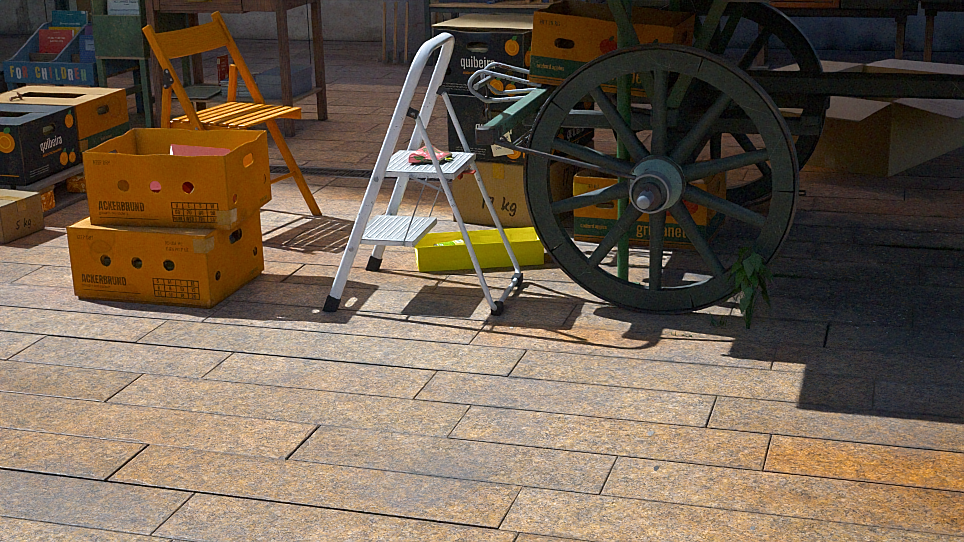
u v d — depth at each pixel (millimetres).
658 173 4157
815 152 6175
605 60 4196
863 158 6024
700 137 4198
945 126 6302
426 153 4489
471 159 4554
